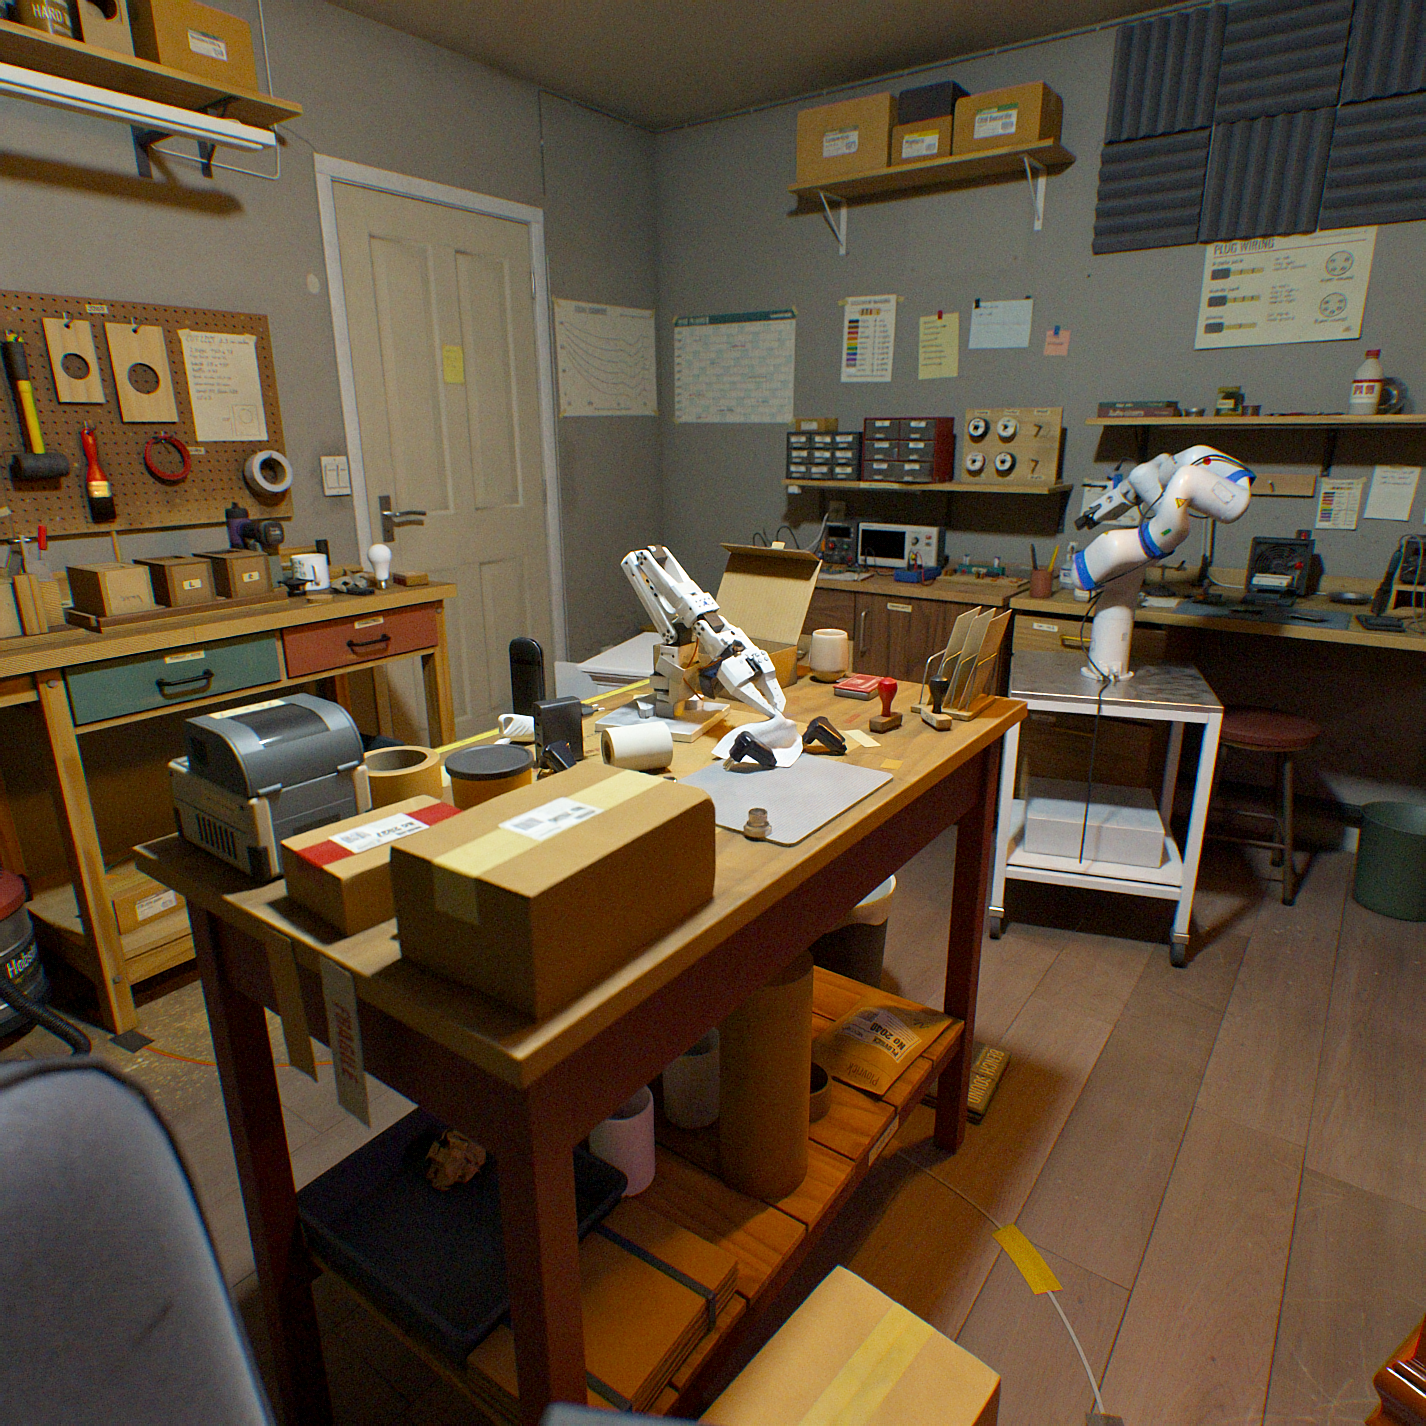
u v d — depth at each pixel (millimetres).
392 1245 1180
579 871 706
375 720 3170
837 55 3035
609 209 3644
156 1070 1951
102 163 2272
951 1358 953
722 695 1524
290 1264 1156
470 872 699
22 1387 363
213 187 2482
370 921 824
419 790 1080
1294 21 2511
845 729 1365
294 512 2815
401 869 746
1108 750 2707
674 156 3753
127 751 2545
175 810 988
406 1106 1844
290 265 2681
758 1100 1206
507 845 744
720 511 4037
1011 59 2961
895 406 3461
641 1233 1139
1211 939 2428
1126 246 2876
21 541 1882
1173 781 2609
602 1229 1144
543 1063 675
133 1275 415
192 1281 452
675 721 1356
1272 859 2830
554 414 3592
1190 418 2694
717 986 939
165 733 2618
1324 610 2543
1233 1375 1312
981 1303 1422
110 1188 406
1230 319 2782
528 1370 815
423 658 2622
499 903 685
